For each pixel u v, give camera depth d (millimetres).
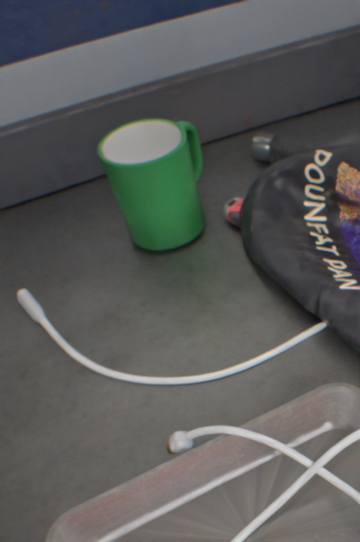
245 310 617
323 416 514
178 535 469
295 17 756
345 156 609
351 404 507
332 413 515
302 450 508
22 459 527
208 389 563
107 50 688
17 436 541
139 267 660
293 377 567
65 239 691
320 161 619
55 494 507
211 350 589
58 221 710
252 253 633
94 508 453
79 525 453
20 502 504
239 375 571
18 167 703
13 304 635
